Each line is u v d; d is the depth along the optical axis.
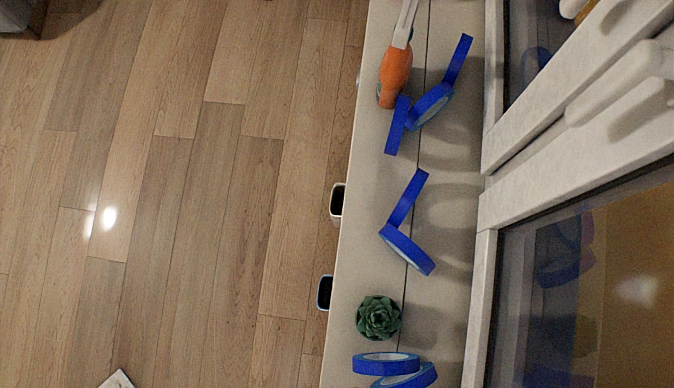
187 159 1.828
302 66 1.909
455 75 0.846
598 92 0.312
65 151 1.842
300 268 1.738
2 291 1.717
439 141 0.917
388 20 0.975
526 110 0.630
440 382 0.821
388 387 0.717
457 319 0.845
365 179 0.902
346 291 0.858
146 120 1.866
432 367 0.745
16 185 1.812
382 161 0.909
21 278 1.729
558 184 0.496
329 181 1.806
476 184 0.898
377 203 0.892
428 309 0.850
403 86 0.841
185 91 1.891
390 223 0.812
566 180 0.476
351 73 1.901
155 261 1.744
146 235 1.766
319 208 1.784
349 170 0.906
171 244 1.758
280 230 1.768
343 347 0.837
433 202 0.892
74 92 1.899
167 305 1.709
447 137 0.919
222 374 1.656
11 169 1.828
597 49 0.421
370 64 0.952
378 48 0.960
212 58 1.922
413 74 0.947
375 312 0.764
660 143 0.308
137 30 1.959
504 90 0.809
